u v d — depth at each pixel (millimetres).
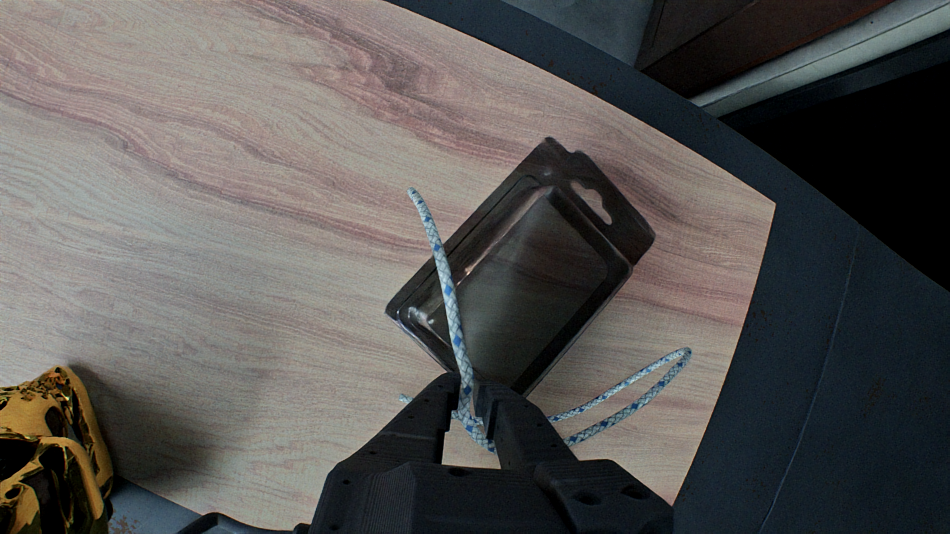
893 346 345
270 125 244
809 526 327
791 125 799
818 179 928
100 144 224
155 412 231
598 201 280
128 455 227
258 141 243
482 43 266
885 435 345
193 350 236
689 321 293
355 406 254
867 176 810
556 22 957
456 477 90
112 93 224
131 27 225
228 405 240
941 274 1027
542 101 273
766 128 854
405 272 259
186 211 235
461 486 86
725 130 303
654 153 288
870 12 521
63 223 219
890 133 658
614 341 282
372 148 255
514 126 270
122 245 228
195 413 236
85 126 221
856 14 533
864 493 341
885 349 342
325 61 249
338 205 252
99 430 208
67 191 219
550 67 278
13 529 130
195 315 237
